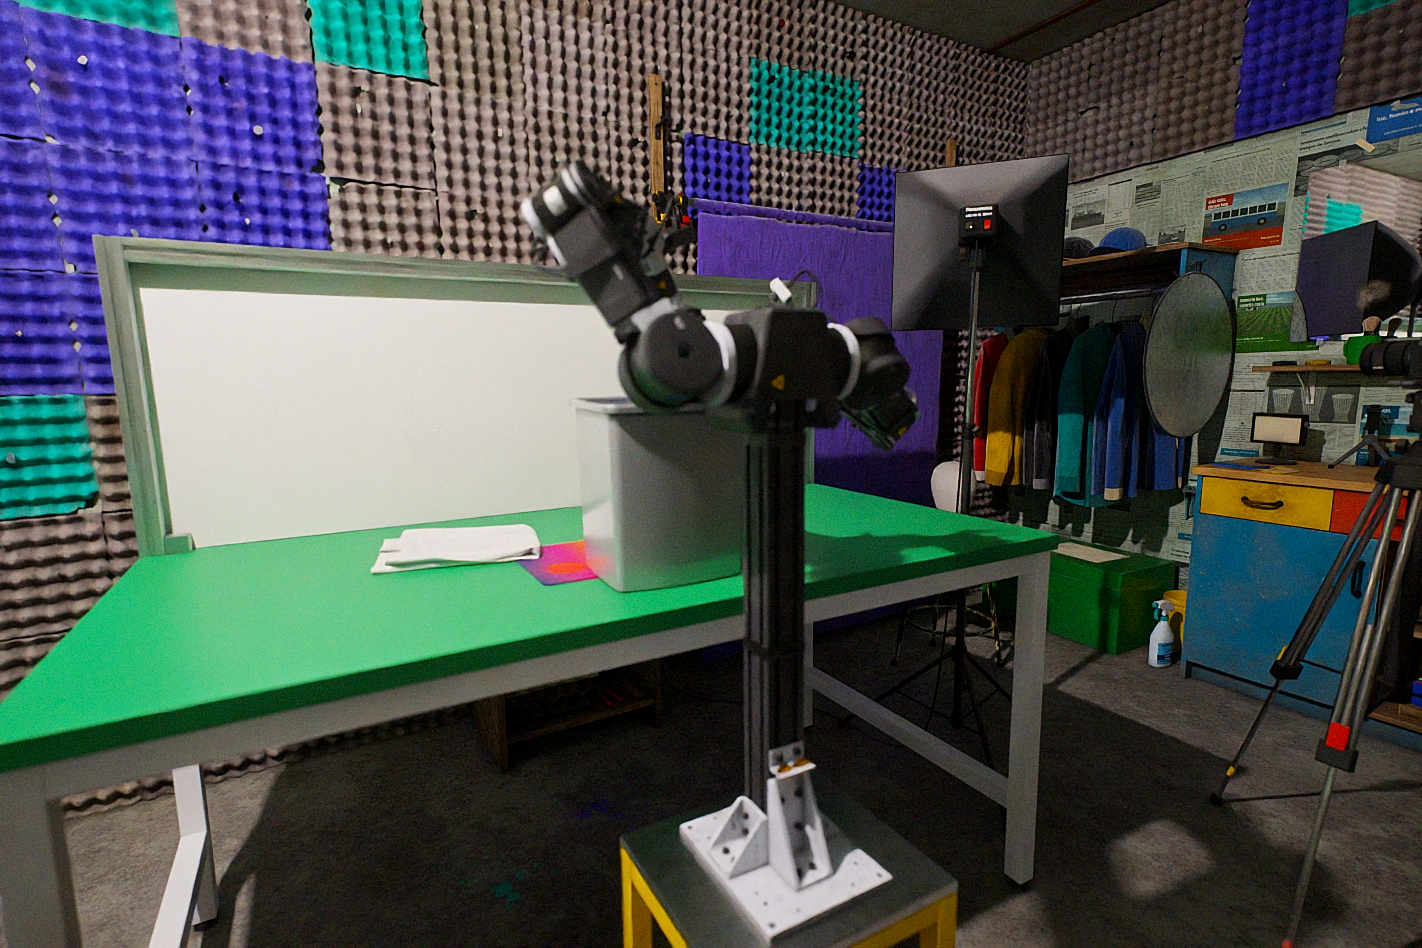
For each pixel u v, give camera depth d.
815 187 2.880
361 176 2.069
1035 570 1.463
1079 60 3.193
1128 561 2.987
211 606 1.086
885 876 0.952
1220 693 2.521
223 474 1.471
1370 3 2.376
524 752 2.184
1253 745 2.178
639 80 2.425
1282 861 1.675
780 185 2.799
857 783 1.994
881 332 0.954
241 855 1.745
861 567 1.240
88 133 1.757
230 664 0.864
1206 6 2.765
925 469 3.247
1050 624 3.103
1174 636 2.849
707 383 0.808
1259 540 2.393
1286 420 2.522
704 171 2.621
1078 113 3.199
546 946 1.448
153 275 1.378
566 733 2.294
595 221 0.789
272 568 1.297
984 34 3.090
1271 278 2.664
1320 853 1.703
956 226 1.945
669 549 1.122
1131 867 1.655
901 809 1.875
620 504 1.080
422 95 2.096
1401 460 1.337
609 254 0.788
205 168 1.878
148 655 0.898
